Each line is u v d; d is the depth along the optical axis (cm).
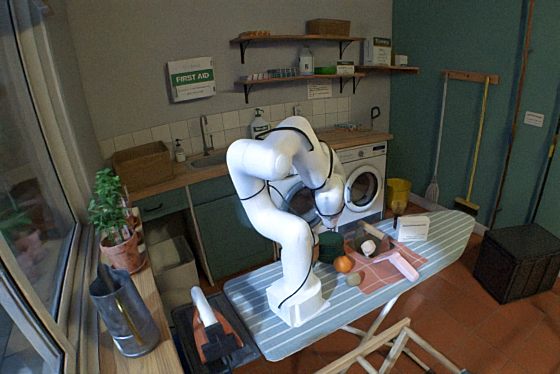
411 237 115.9
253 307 89.3
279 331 81.3
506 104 221.2
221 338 69.7
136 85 188.0
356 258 108.6
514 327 188.1
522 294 208.5
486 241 213.7
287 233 72.7
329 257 105.7
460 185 293.3
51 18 94.6
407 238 116.0
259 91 244.8
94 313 77.1
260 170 59.7
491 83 223.0
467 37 223.2
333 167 74.8
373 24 270.0
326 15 240.7
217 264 229.8
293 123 60.6
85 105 164.7
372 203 294.0
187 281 227.7
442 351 177.5
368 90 306.4
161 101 204.1
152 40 178.8
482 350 175.1
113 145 197.1
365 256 108.6
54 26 99.6
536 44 179.4
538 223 234.3
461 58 237.2
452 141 282.1
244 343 78.8
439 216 134.4
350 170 265.5
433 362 171.3
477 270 230.4
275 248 261.4
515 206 248.8
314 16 235.6
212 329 66.9
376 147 269.5
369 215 306.9
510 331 185.6
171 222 253.6
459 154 281.0
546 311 197.5
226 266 234.5
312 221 263.8
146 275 92.4
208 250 219.2
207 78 205.8
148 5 164.8
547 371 155.6
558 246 194.1
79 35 149.3
